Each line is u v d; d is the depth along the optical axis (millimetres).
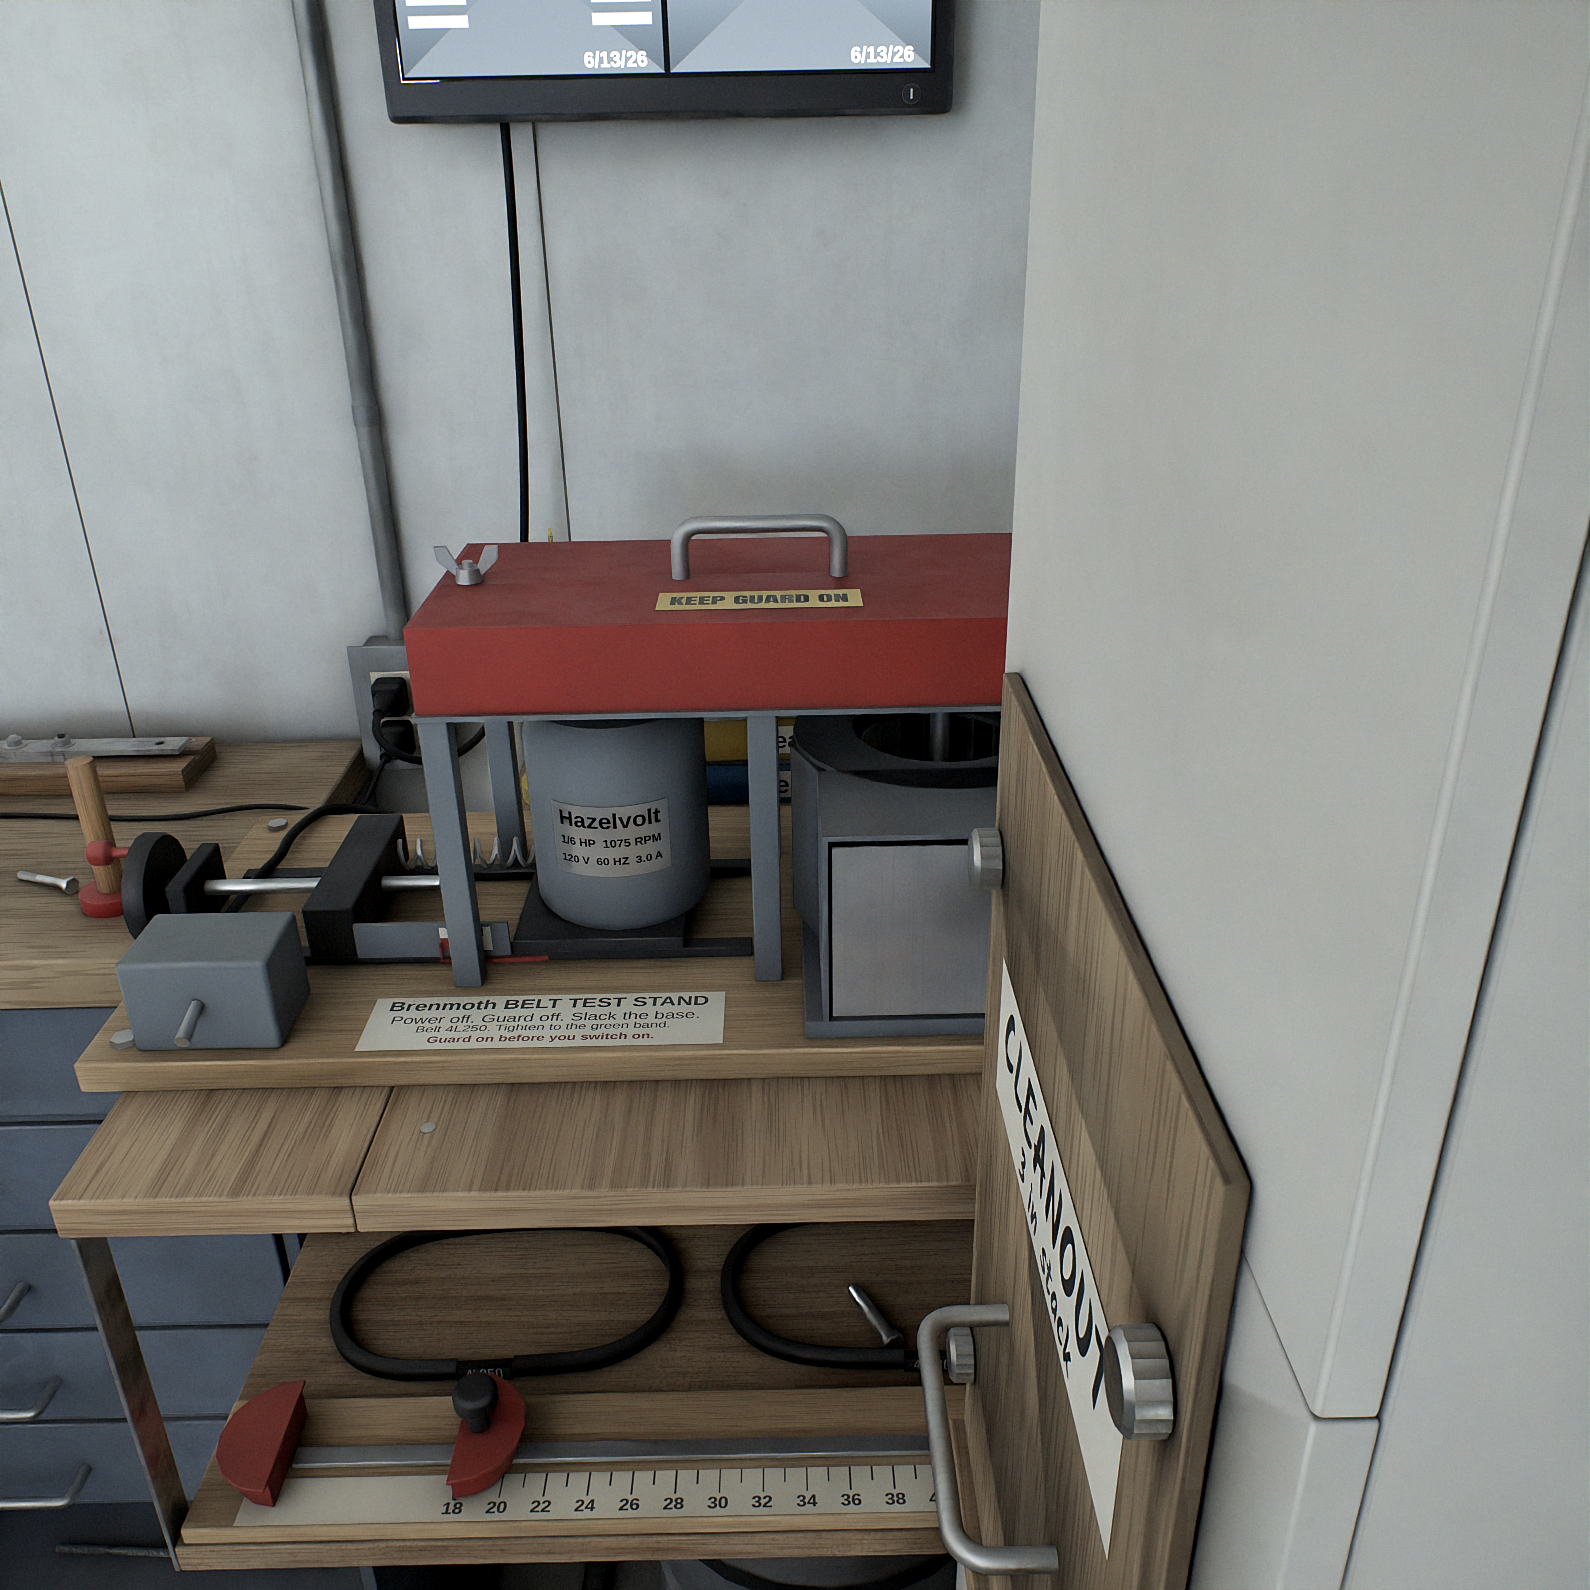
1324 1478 240
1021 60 1011
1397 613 195
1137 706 340
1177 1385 292
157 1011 737
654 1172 683
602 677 719
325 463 1133
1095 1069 365
